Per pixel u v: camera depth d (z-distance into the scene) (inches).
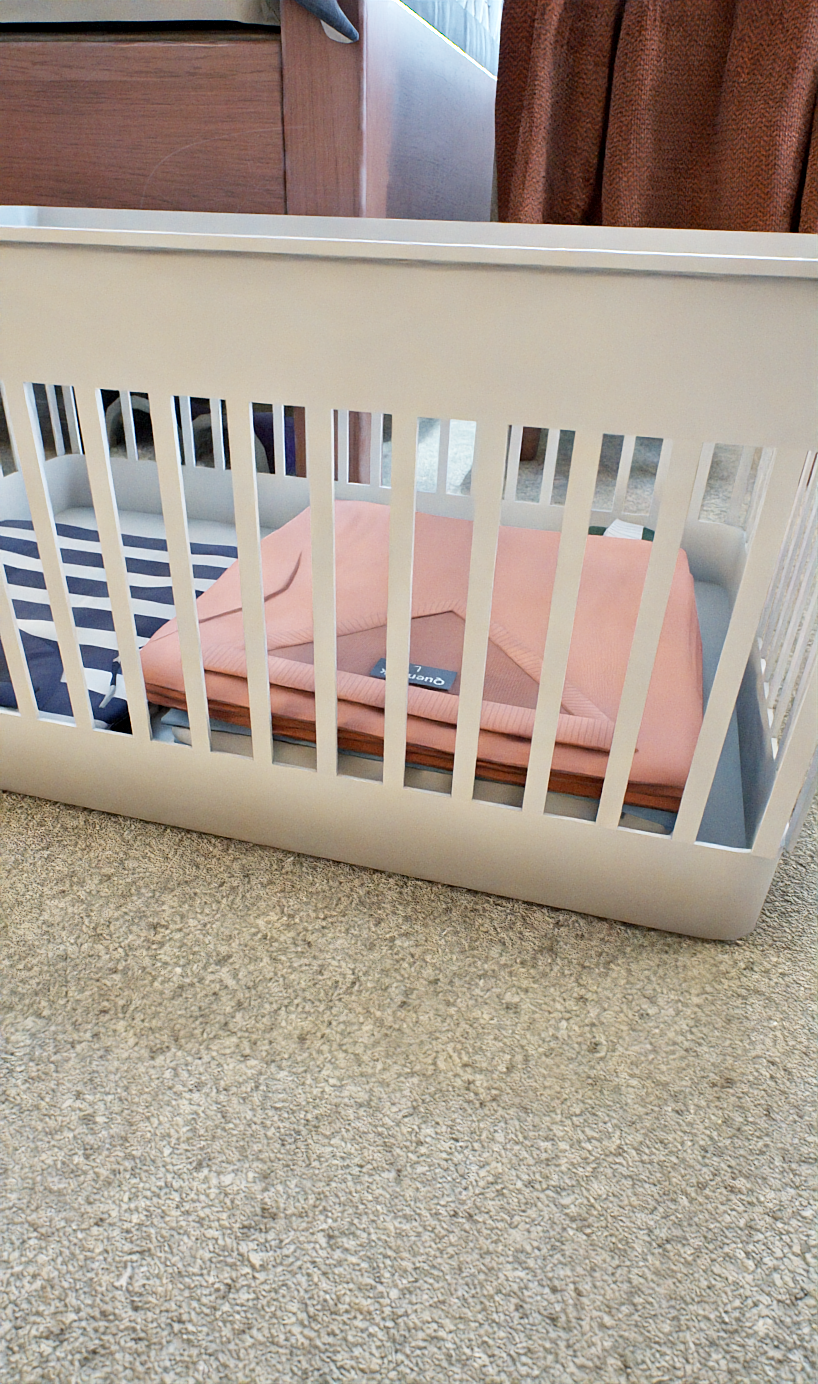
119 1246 9.91
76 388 12.48
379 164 29.61
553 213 33.35
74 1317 9.27
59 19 29.75
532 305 10.30
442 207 41.30
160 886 15.10
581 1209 10.42
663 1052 12.40
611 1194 10.59
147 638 20.58
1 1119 11.22
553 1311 9.45
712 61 31.25
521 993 13.26
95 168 30.45
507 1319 9.37
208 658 15.55
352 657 16.33
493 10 53.57
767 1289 9.70
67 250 11.53
